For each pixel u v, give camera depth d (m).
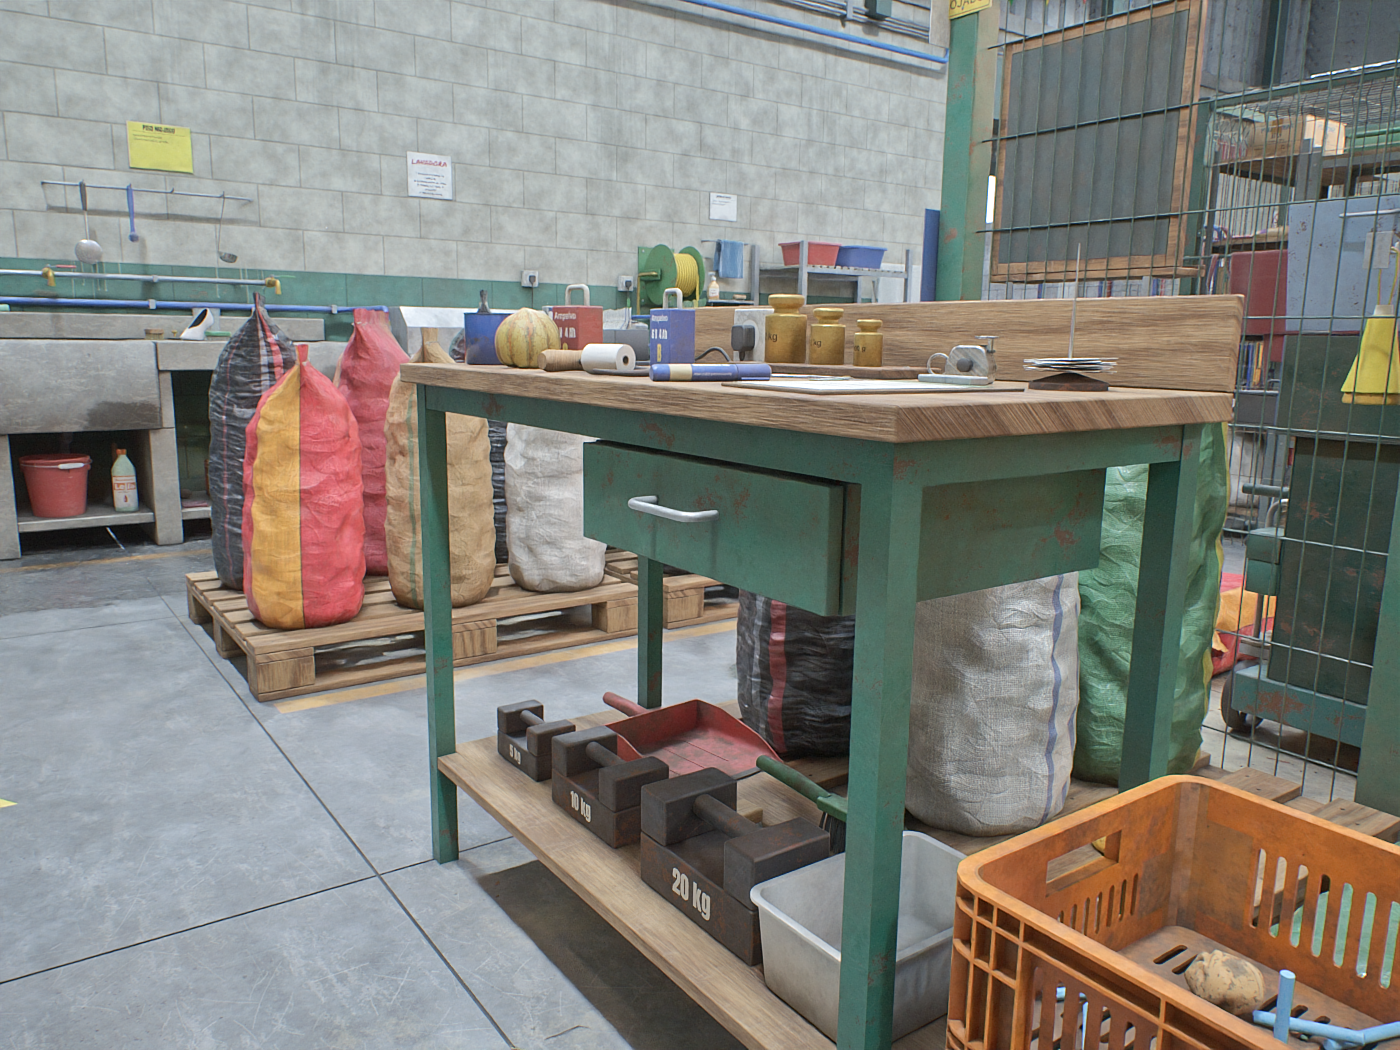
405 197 5.375
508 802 1.595
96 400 4.161
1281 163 4.676
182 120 4.737
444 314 4.997
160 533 4.401
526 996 1.445
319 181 5.120
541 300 5.910
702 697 2.658
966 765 1.577
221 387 2.982
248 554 2.684
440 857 1.798
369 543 3.260
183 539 4.554
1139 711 1.145
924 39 7.288
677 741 1.837
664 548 1.116
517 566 3.124
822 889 1.199
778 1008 1.114
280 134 4.984
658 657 2.003
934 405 0.820
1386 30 9.931
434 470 1.680
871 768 0.886
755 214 6.682
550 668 2.870
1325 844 0.918
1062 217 2.227
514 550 3.114
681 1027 1.386
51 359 4.051
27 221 4.461
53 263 4.538
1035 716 1.561
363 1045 1.341
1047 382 1.069
